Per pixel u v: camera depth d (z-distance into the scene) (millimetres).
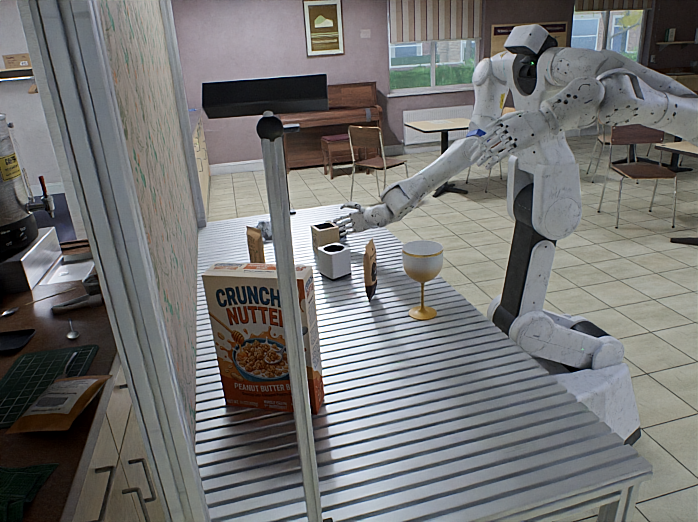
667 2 7779
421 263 1256
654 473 1791
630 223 4235
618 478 812
